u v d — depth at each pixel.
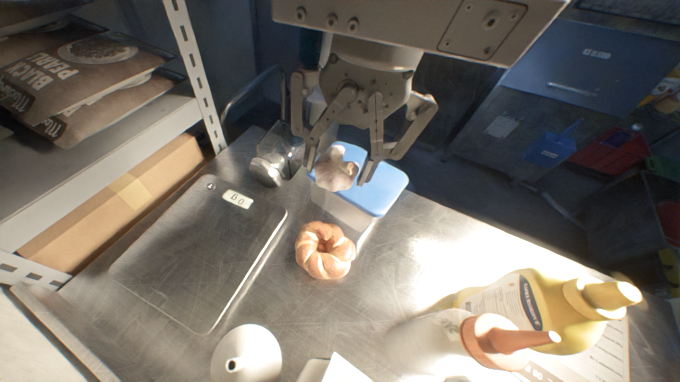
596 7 1.017
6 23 0.352
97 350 0.275
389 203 0.363
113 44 0.377
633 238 1.055
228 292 0.344
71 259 0.413
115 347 0.314
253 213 0.423
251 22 1.625
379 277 0.387
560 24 1.080
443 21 0.099
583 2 1.026
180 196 0.467
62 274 0.369
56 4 0.390
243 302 0.358
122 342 0.324
